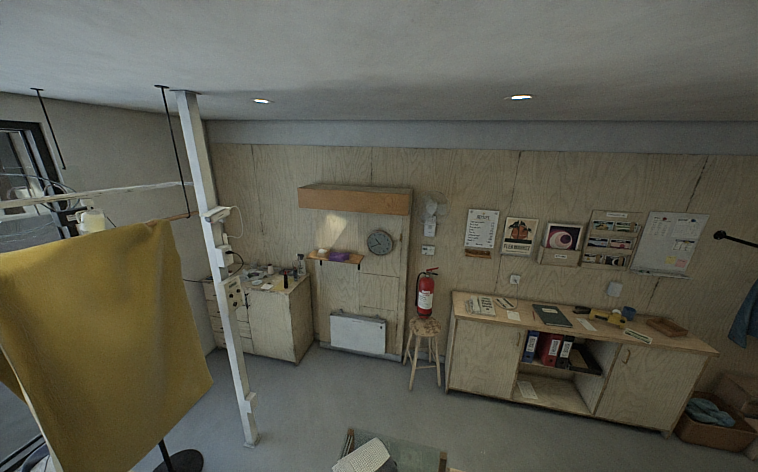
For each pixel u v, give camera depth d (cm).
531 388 234.1
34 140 146.7
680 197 185.5
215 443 193.0
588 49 61.1
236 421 208.8
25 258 76.3
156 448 188.8
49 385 85.9
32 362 81.7
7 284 72.6
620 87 94.0
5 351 71.4
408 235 227.8
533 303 226.9
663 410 196.8
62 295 84.0
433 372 260.1
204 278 255.1
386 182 227.9
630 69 74.4
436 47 62.3
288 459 184.2
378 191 205.2
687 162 178.6
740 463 188.9
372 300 256.3
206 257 263.3
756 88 90.7
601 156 188.2
